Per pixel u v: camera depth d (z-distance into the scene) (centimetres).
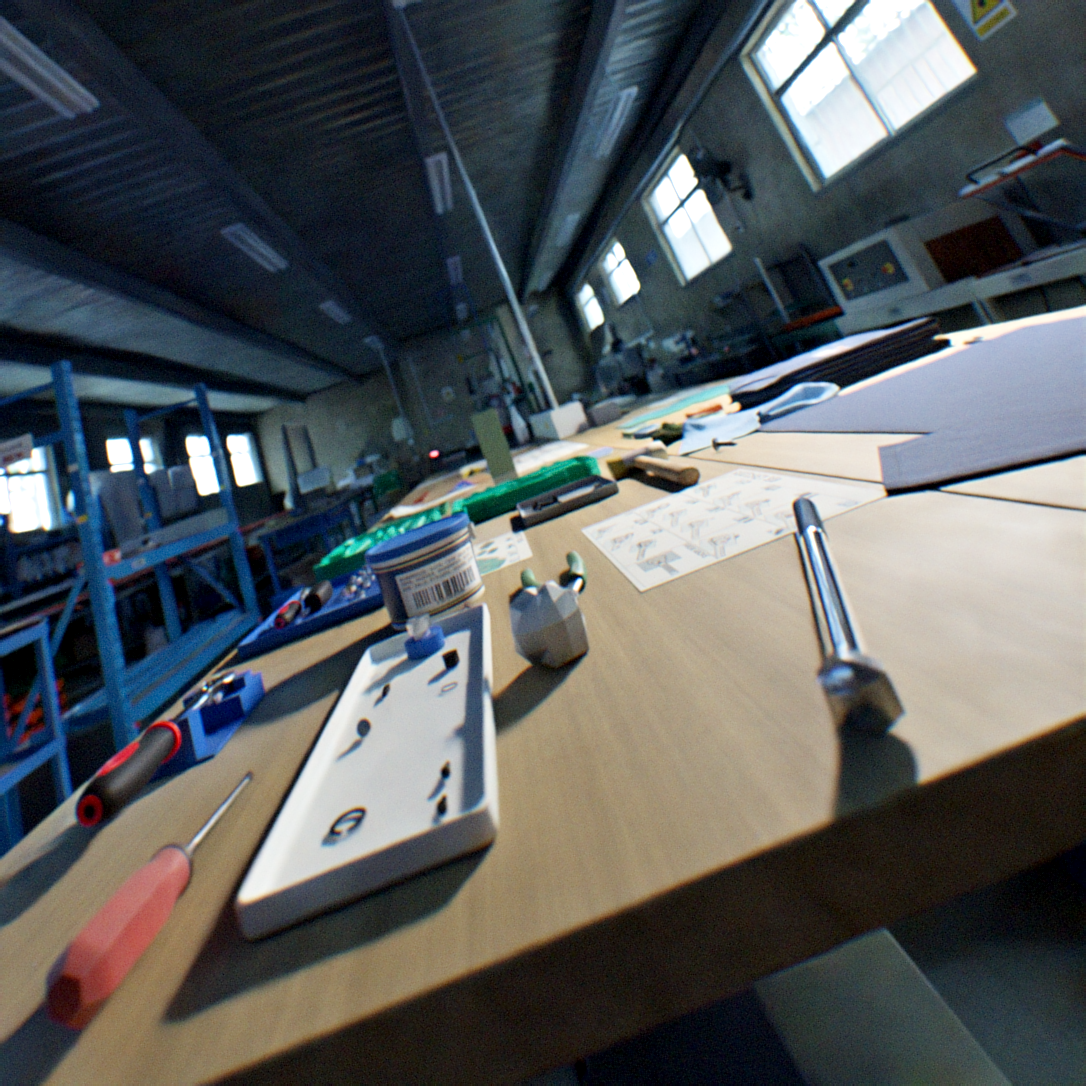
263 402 1820.2
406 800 30.0
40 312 700.1
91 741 395.1
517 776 29.1
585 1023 18.9
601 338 1435.2
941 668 25.5
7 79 378.7
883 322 382.4
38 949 29.6
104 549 952.9
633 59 628.9
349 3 414.6
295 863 28.2
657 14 566.2
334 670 56.3
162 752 42.7
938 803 20.0
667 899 19.7
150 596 804.0
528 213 993.0
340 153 599.7
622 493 89.9
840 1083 64.4
